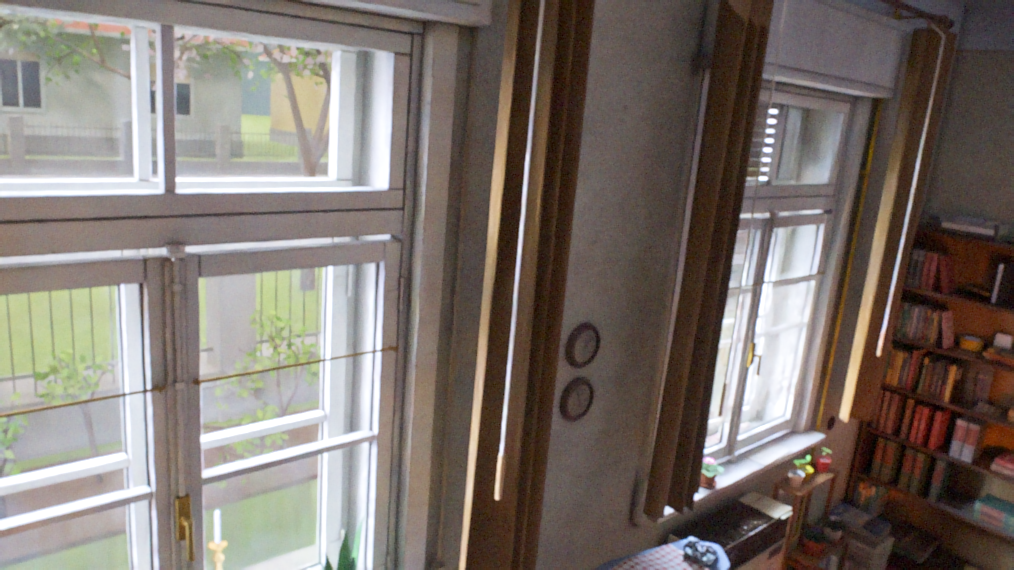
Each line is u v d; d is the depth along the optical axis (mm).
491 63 1941
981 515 3862
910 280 4019
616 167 2361
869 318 3445
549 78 1719
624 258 2495
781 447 3557
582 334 2420
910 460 4107
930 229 3899
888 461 4200
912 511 4365
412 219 1935
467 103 1921
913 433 4075
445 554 2255
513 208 1823
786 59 2661
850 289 3766
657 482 2539
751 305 3196
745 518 3213
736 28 2196
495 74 1959
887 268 3430
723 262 2388
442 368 2074
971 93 3952
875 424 4237
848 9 2891
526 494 2015
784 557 3465
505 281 1868
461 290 2054
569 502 2609
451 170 1937
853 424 4228
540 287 1886
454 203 1968
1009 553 3991
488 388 1943
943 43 3171
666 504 2642
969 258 4016
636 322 2622
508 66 1742
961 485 4148
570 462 2559
